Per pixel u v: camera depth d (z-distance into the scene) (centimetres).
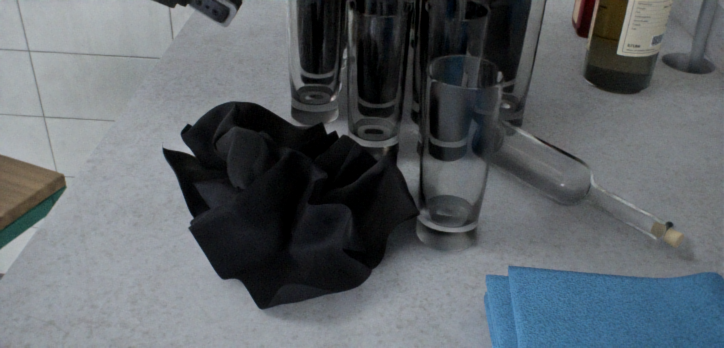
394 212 51.3
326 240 50.1
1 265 178.9
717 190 61.1
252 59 79.5
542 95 75.0
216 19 62.4
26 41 146.5
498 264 51.7
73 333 44.4
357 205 52.9
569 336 41.7
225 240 48.9
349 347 44.4
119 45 146.0
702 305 43.8
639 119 71.4
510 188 60.0
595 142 67.1
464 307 47.8
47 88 151.9
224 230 48.5
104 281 48.4
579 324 42.6
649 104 74.3
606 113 72.2
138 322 45.4
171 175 59.5
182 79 74.6
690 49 87.3
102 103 153.2
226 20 63.1
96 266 49.7
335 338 45.0
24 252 50.6
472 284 49.7
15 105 154.5
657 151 66.2
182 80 74.4
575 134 68.3
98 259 50.3
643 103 74.4
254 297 46.8
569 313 43.3
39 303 46.4
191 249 51.6
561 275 46.1
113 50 146.6
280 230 49.9
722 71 81.5
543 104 73.3
